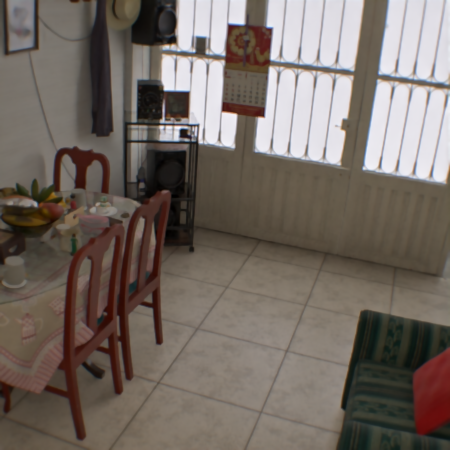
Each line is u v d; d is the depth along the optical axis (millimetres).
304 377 2971
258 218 4575
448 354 2107
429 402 1987
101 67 3576
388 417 2080
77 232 2559
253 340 3271
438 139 3848
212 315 3498
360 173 4124
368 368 2385
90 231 2673
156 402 2708
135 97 4243
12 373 2193
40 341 2256
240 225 4629
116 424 2541
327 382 2941
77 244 2485
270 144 4291
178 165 4087
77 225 2818
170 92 3960
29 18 2926
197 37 4189
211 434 2528
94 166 3979
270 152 4319
